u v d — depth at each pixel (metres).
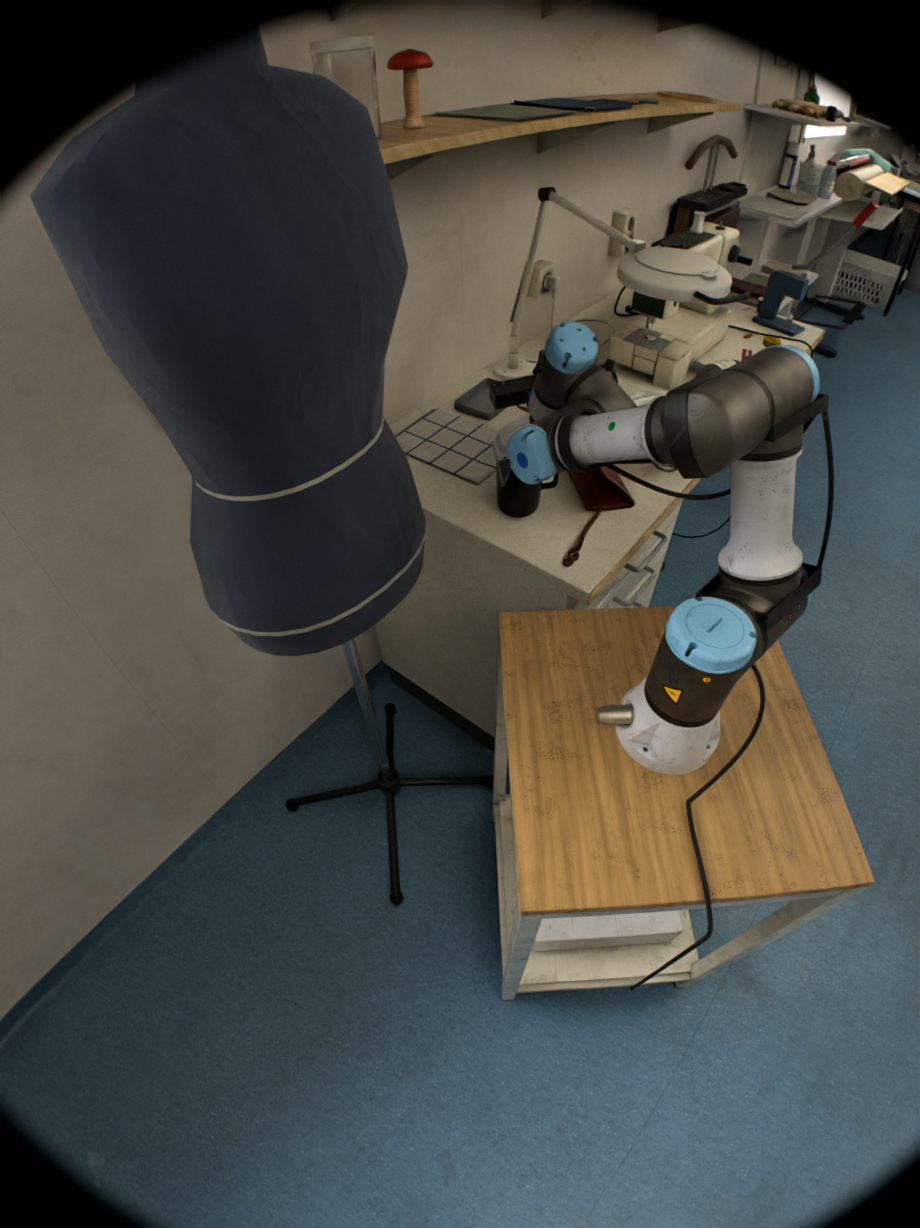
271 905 1.350
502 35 0.919
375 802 1.514
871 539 2.157
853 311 3.233
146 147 0.369
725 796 0.686
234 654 1.225
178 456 0.901
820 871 0.627
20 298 0.607
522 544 1.015
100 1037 1.153
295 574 0.695
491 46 0.919
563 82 1.109
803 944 1.279
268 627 0.740
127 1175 0.980
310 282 0.474
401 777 1.557
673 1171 1.014
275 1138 1.054
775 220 2.008
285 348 0.488
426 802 1.513
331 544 0.699
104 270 0.405
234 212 0.417
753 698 0.773
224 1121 1.068
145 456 0.855
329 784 1.545
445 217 1.080
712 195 1.754
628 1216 0.967
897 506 2.291
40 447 0.721
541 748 0.728
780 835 0.654
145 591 0.973
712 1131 1.056
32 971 1.136
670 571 2.041
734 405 0.454
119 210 0.380
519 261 1.326
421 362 1.244
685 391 0.465
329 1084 1.121
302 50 0.686
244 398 0.514
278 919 1.330
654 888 0.621
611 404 0.669
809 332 1.607
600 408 0.662
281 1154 1.036
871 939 1.277
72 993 1.206
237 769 1.422
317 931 1.315
